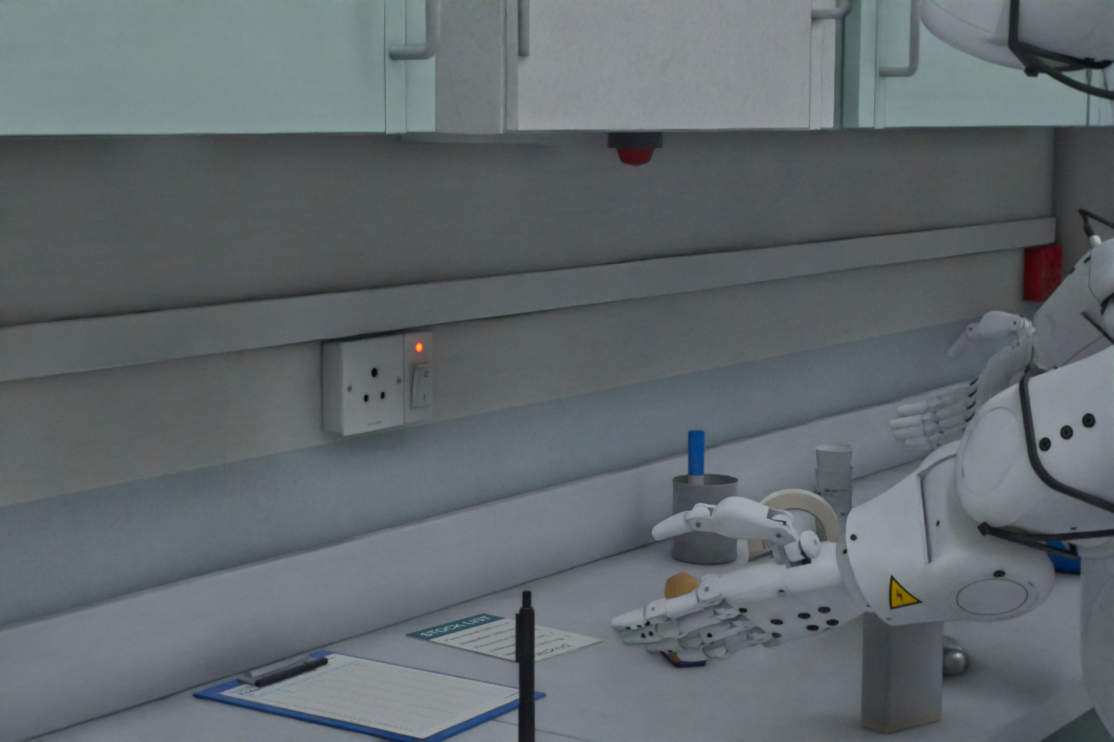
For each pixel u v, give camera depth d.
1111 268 1.763
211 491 1.697
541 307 2.043
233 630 1.706
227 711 1.611
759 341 2.437
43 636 1.538
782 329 2.481
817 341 2.558
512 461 2.044
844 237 2.596
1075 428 1.138
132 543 1.629
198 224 1.661
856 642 1.827
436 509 1.949
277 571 1.745
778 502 2.035
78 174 1.554
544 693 1.653
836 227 2.576
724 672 1.727
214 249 1.678
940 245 2.806
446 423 1.951
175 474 1.662
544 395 2.080
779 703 1.637
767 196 2.425
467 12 1.498
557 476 2.111
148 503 1.640
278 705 1.613
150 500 1.641
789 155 2.461
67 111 1.131
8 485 1.522
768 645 1.369
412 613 1.902
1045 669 1.741
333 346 1.785
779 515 1.291
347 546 1.818
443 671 1.727
